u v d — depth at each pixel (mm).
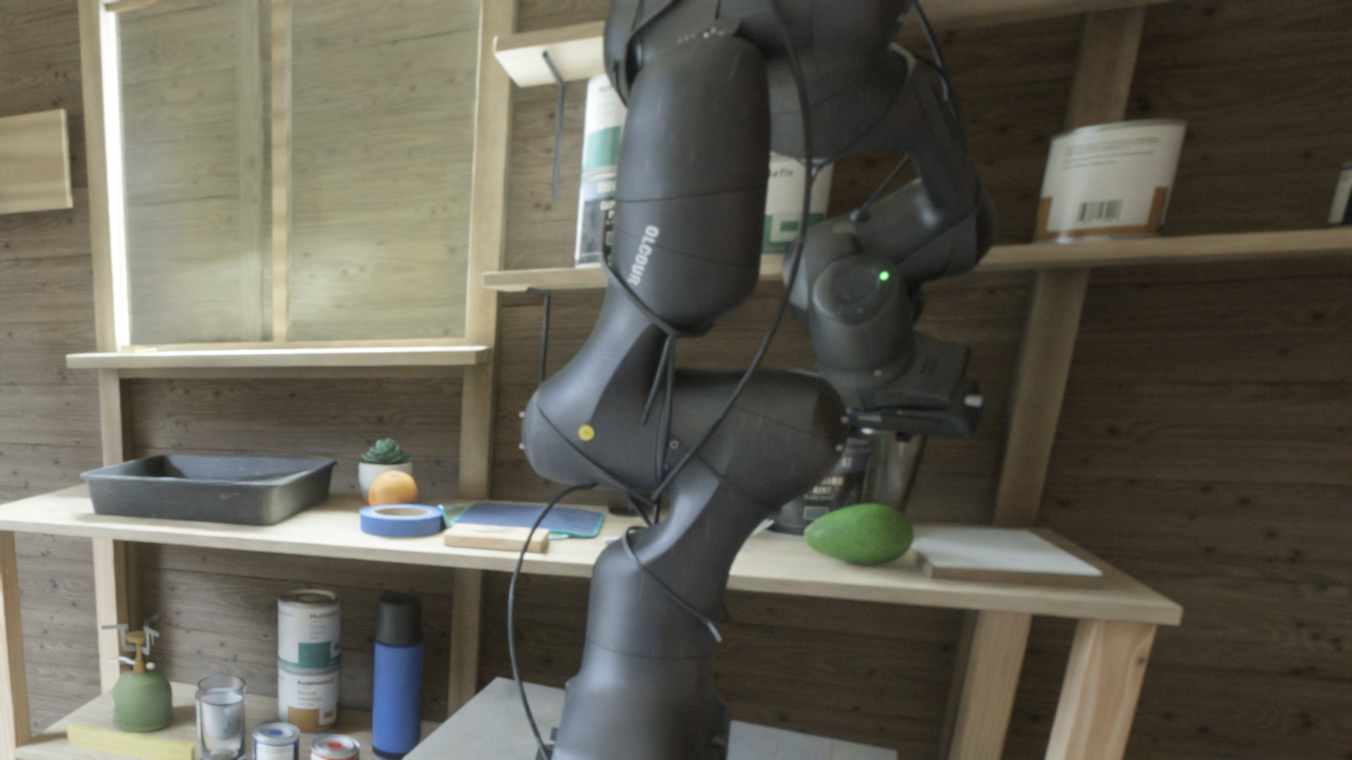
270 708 1763
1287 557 1174
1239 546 1191
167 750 1542
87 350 1855
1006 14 1099
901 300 935
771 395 752
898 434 1153
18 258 1871
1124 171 995
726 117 692
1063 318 1176
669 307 750
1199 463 1187
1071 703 969
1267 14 1068
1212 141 1112
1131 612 908
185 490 1409
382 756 1539
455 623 1620
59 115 1685
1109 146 997
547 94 1399
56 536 2003
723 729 874
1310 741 1208
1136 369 1191
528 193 1443
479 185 1429
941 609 1346
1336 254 1029
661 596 824
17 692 1613
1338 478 1137
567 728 861
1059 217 1042
